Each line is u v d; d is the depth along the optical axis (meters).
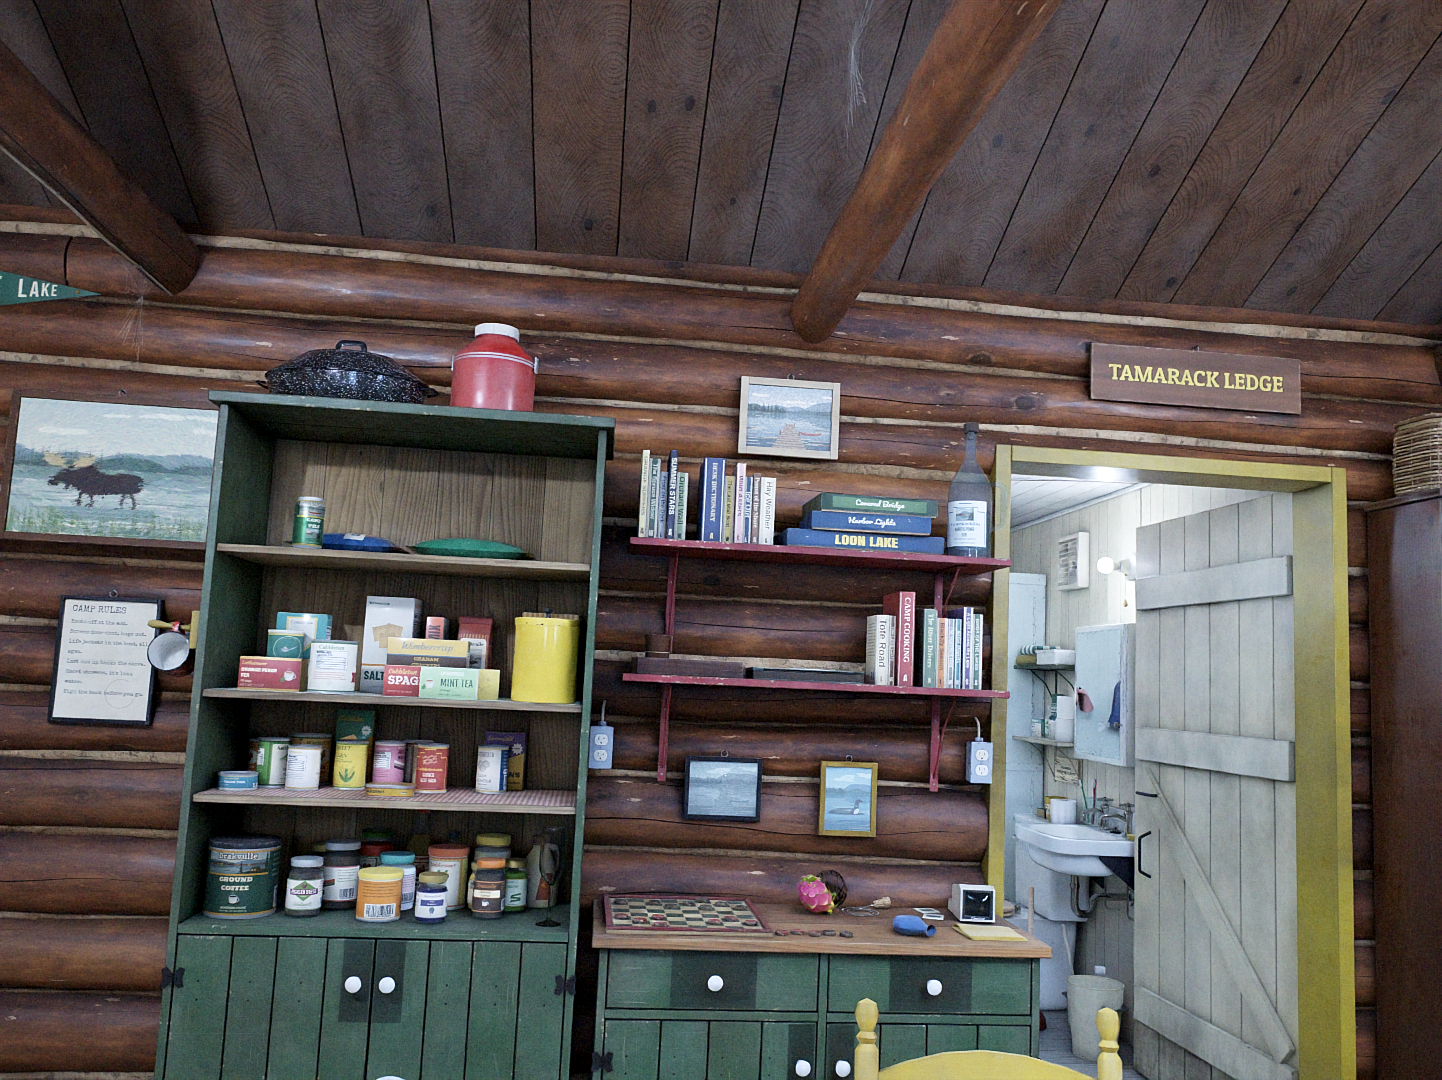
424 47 2.539
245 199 2.912
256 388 2.945
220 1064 2.383
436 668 2.550
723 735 2.985
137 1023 2.746
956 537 2.928
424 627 2.885
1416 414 3.292
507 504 2.941
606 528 3.021
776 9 2.463
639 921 2.564
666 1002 2.486
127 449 2.871
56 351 2.926
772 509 2.850
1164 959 4.023
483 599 2.909
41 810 2.778
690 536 3.038
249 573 2.749
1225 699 3.754
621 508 3.022
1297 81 2.620
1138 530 4.394
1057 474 3.290
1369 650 3.180
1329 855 3.137
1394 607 3.081
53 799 2.777
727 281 3.143
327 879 2.610
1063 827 4.797
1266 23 2.494
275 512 2.877
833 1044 2.514
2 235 2.930
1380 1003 3.047
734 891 2.924
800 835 2.968
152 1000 2.788
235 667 2.684
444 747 2.690
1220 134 2.746
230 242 3.004
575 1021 2.863
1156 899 4.100
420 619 2.860
